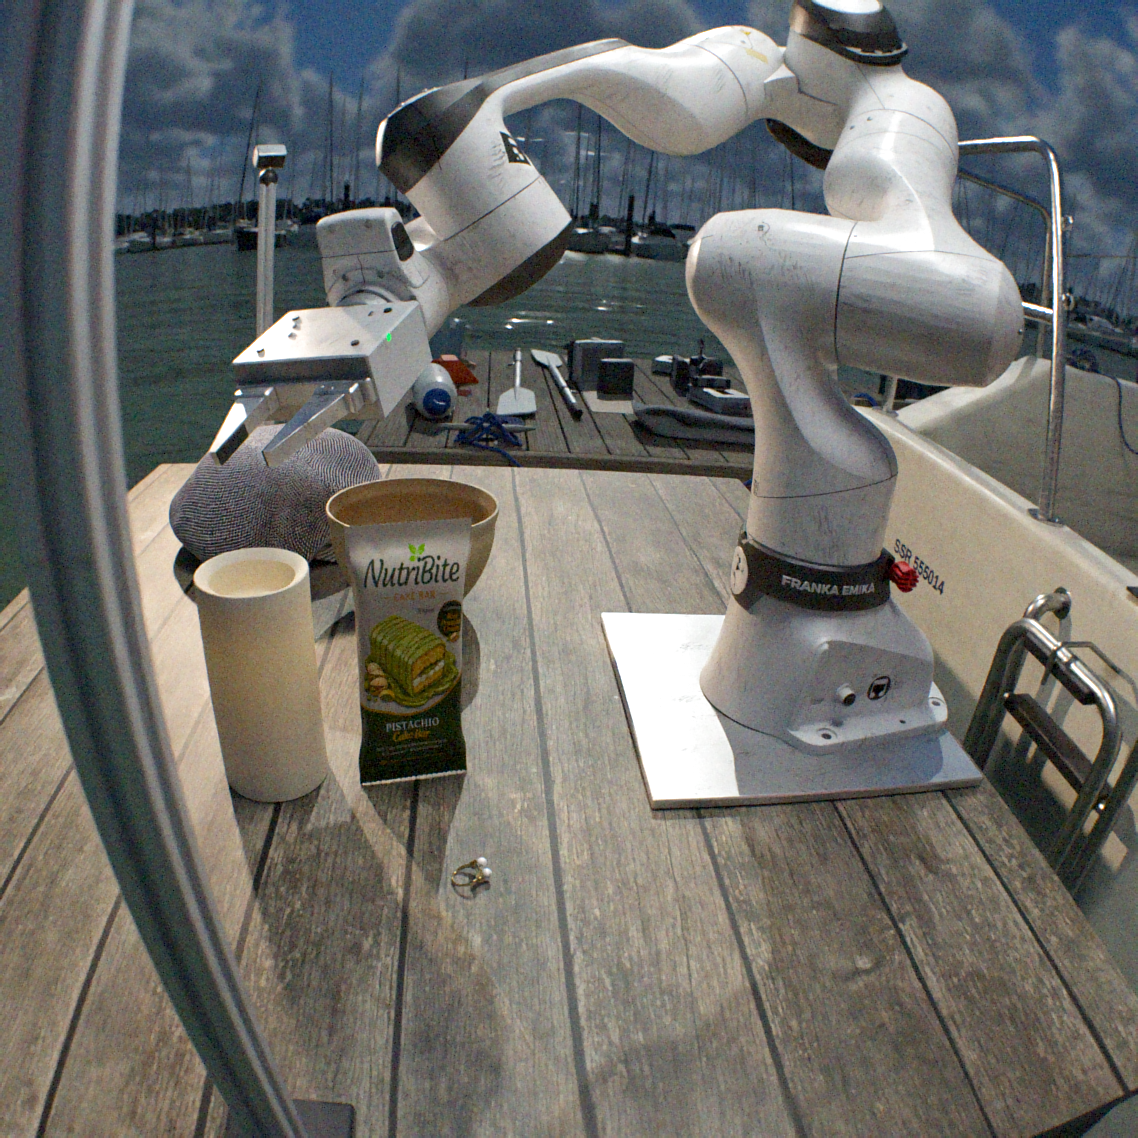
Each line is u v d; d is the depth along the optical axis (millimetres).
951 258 442
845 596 560
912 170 495
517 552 912
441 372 2713
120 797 167
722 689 627
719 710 629
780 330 509
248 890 426
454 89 505
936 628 1233
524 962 403
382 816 502
